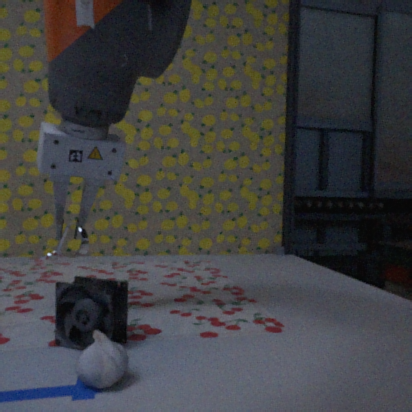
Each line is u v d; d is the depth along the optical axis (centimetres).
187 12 43.4
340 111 361.8
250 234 121.7
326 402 35.4
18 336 49.1
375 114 363.3
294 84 120.5
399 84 364.7
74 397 35.1
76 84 43.2
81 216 54.4
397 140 366.8
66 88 43.6
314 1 348.0
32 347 45.8
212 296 70.5
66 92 43.8
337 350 47.4
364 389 37.9
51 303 63.7
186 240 117.0
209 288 76.3
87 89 43.5
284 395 36.4
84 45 41.2
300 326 55.7
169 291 73.2
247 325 55.4
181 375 39.9
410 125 369.3
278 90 121.7
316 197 363.9
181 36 45.1
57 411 32.9
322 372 41.4
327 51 356.2
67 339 46.2
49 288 73.3
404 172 370.0
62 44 41.6
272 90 121.3
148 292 72.1
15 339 48.1
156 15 42.9
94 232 110.8
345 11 355.4
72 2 39.4
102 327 46.1
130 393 36.1
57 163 47.6
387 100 362.5
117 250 112.5
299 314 61.3
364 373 41.4
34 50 105.1
